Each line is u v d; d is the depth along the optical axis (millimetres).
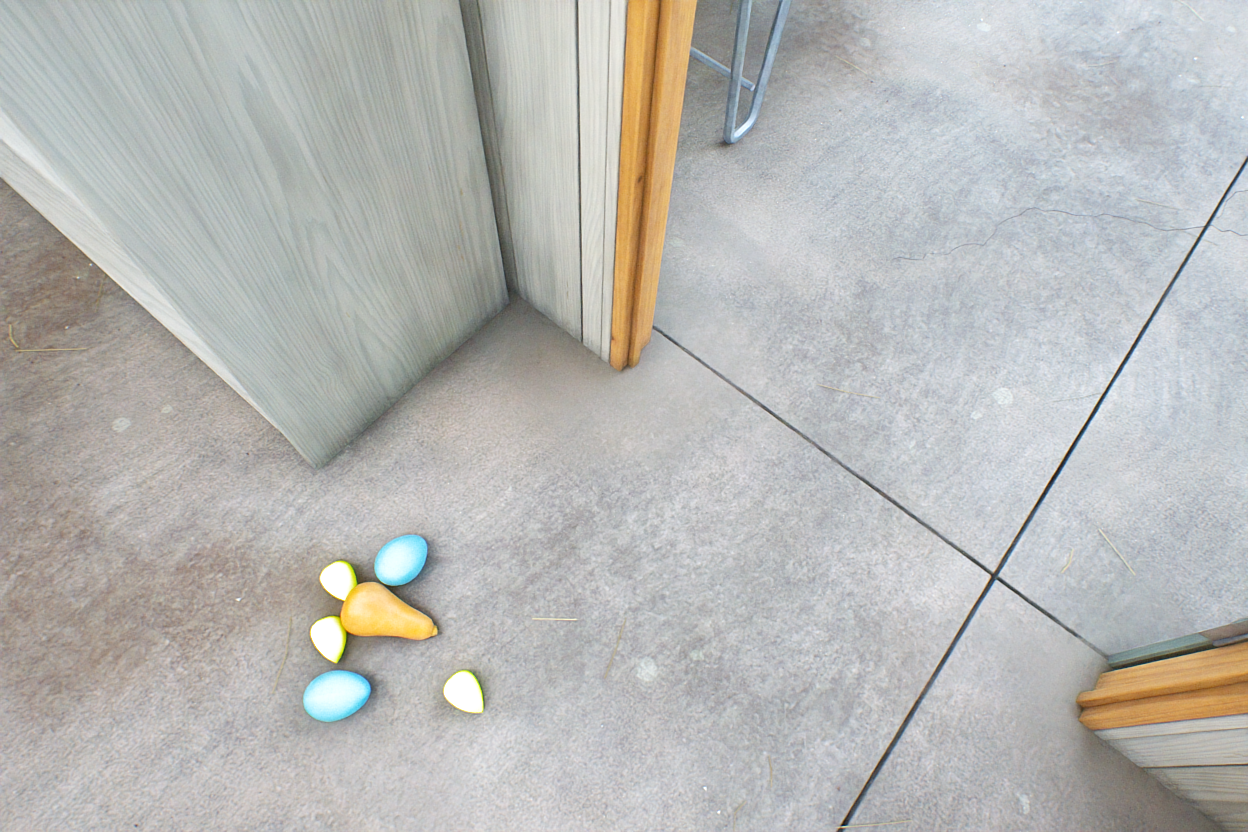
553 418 1133
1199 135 1506
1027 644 1027
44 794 876
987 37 1601
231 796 887
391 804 894
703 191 1355
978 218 1368
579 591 1020
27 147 663
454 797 901
